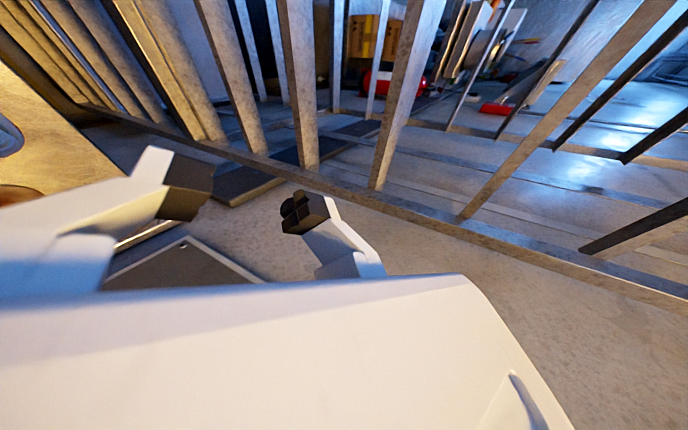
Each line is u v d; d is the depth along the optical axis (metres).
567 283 0.286
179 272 0.269
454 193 0.457
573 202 0.443
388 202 0.267
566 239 0.354
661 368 0.210
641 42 2.674
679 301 0.172
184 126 0.395
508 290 0.275
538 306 0.258
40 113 0.228
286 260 0.305
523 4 1.957
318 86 1.638
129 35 0.287
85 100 0.665
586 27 1.876
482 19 1.106
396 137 0.246
